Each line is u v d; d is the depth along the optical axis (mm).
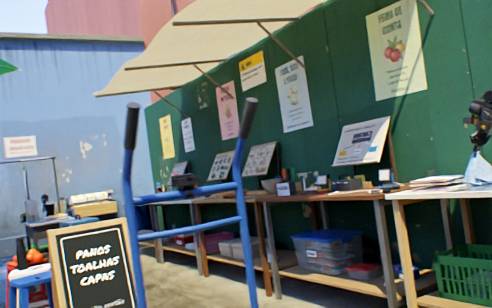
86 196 6706
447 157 2787
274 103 4287
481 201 2628
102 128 7080
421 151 2943
